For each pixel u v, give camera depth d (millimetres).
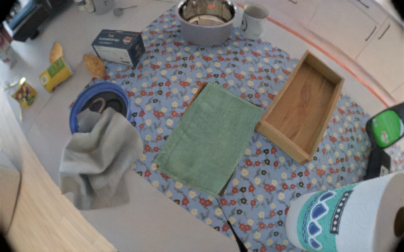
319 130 444
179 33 589
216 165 441
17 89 412
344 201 229
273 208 416
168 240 390
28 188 1219
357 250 159
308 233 292
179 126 473
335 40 1552
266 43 582
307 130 470
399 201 150
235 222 406
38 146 453
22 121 480
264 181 438
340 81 494
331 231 225
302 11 1551
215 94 501
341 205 230
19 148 1340
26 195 1194
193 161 443
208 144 457
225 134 466
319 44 1762
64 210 1191
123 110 490
